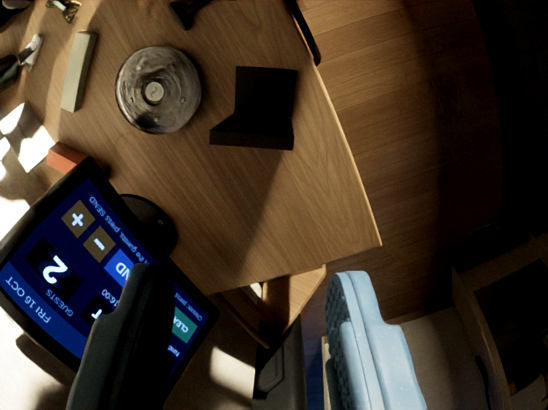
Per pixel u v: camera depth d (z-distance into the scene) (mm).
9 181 303
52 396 235
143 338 66
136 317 70
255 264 430
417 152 1162
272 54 271
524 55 843
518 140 1077
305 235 396
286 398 1122
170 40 262
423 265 1531
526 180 1191
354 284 87
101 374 53
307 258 419
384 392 56
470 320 1300
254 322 889
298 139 321
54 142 327
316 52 338
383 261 1515
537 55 822
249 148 329
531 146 1083
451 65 941
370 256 1496
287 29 256
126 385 53
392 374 60
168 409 428
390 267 1541
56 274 215
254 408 1088
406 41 913
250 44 265
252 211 377
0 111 291
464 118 1057
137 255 294
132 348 62
